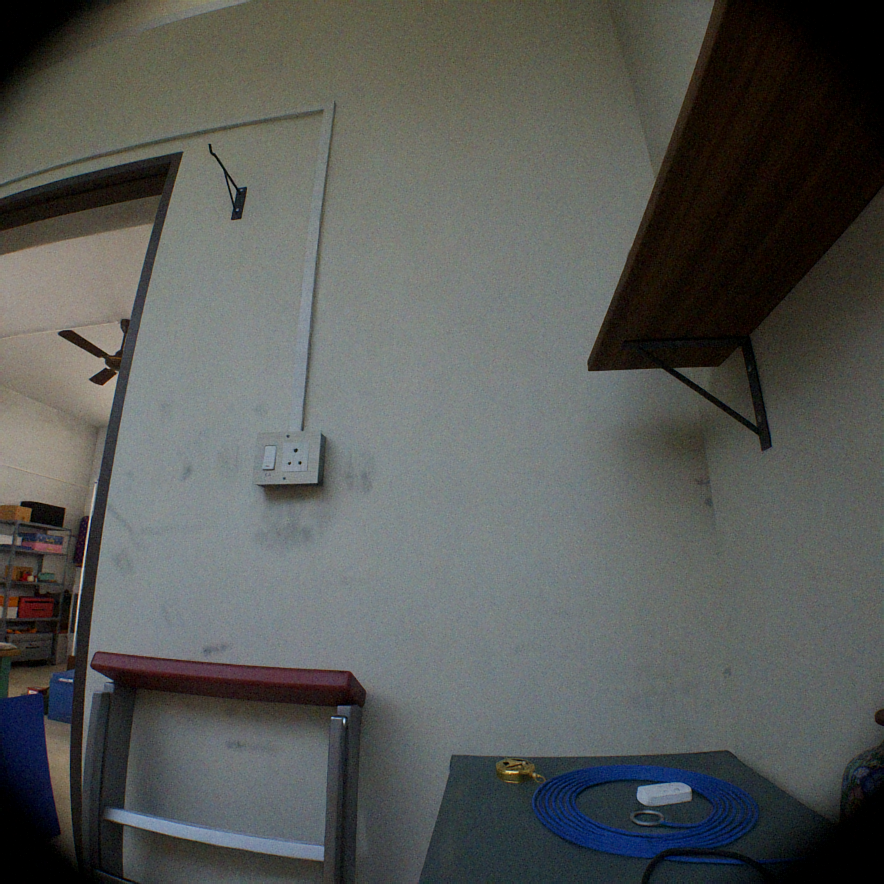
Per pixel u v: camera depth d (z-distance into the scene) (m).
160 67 1.263
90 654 0.809
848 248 0.414
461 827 0.460
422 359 0.890
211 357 0.947
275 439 0.842
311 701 0.710
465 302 0.912
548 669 0.721
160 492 0.880
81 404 5.709
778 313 0.549
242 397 0.913
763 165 0.351
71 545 6.022
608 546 0.760
